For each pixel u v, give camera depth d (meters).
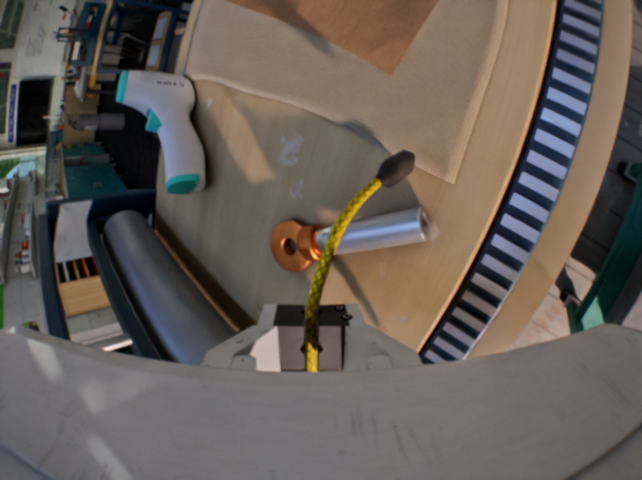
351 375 0.055
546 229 0.161
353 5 0.160
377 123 0.167
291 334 0.089
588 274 0.593
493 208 0.134
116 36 1.884
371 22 0.155
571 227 0.148
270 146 0.230
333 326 0.089
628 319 0.322
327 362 0.092
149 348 0.225
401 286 0.175
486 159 0.132
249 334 0.082
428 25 0.134
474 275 0.150
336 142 0.190
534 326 0.714
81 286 1.741
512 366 0.051
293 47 0.199
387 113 0.162
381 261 0.182
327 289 0.213
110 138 3.552
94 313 1.873
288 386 0.051
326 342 0.090
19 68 3.243
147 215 0.442
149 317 0.254
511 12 0.103
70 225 0.340
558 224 0.154
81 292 1.755
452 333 0.162
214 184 0.291
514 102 0.117
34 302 1.635
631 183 0.474
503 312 0.186
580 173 0.139
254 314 0.278
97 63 1.258
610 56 0.102
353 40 0.165
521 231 0.130
